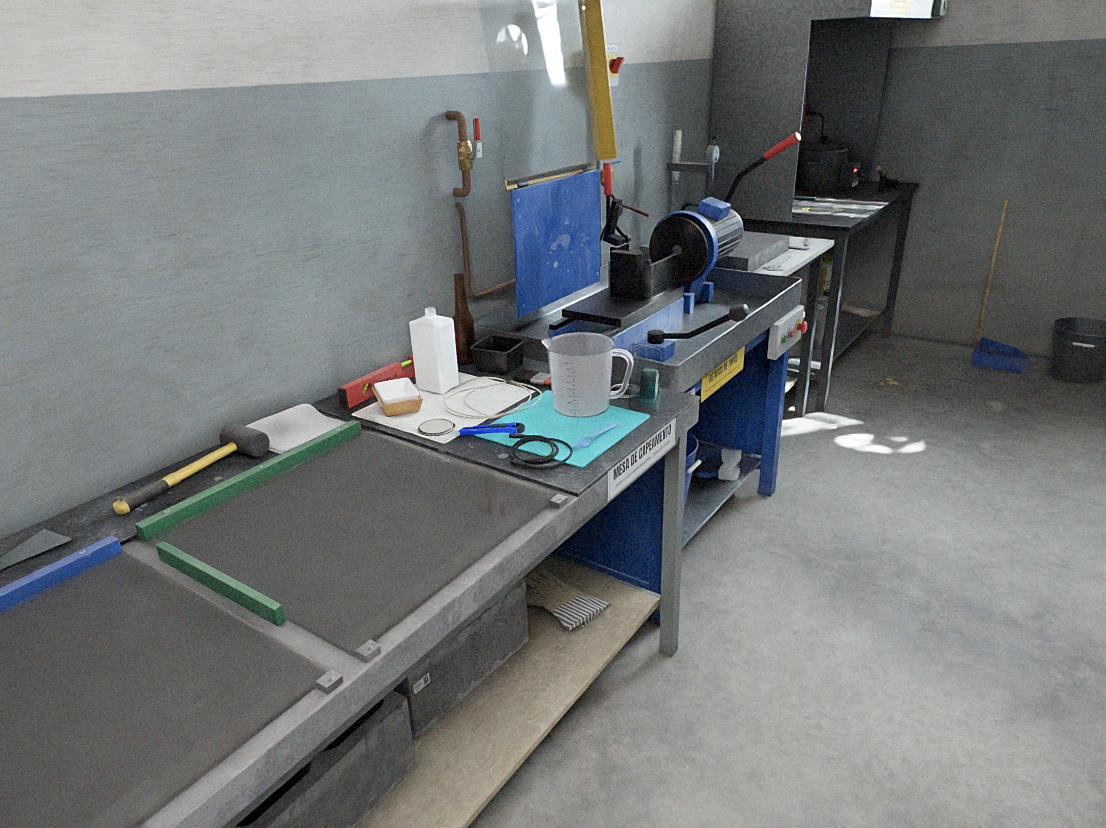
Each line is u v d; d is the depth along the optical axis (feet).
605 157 8.147
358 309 6.512
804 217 11.279
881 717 6.448
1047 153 12.447
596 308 7.347
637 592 7.038
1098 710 6.465
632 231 10.015
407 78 6.419
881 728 6.346
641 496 7.077
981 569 8.195
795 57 10.208
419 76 6.521
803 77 10.238
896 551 8.524
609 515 7.390
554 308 8.707
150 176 4.897
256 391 5.865
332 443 5.602
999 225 12.637
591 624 6.665
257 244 5.608
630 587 7.106
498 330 7.313
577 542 7.773
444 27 6.635
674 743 6.265
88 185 4.619
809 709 6.544
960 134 13.016
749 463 9.476
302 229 5.892
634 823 5.636
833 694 6.686
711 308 8.622
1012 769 5.969
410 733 5.261
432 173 6.879
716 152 9.561
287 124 5.603
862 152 13.887
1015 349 13.510
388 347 6.890
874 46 13.203
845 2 9.666
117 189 4.755
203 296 5.354
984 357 13.118
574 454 5.317
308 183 5.850
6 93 4.203
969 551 8.486
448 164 7.018
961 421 11.363
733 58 10.656
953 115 12.977
